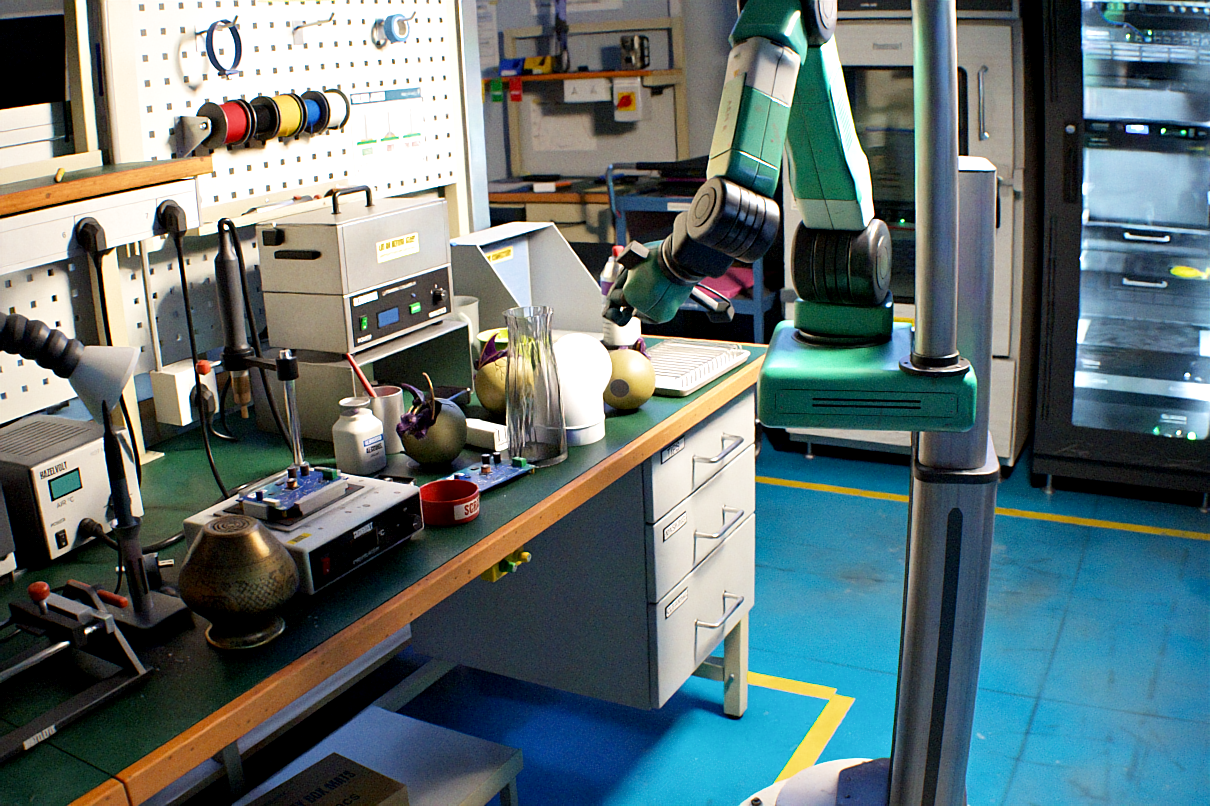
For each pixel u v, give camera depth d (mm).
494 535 1328
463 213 2316
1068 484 3422
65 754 899
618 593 1835
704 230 1146
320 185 1938
